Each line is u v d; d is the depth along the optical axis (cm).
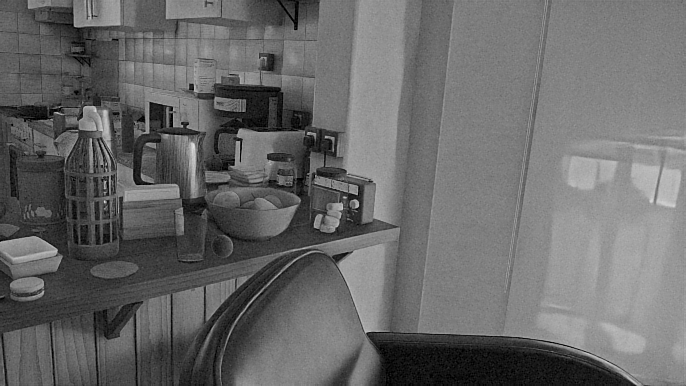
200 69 224.2
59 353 121.6
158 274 109.2
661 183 164.9
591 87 163.6
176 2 237.9
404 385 99.5
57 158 137.3
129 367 134.4
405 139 188.5
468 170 180.3
